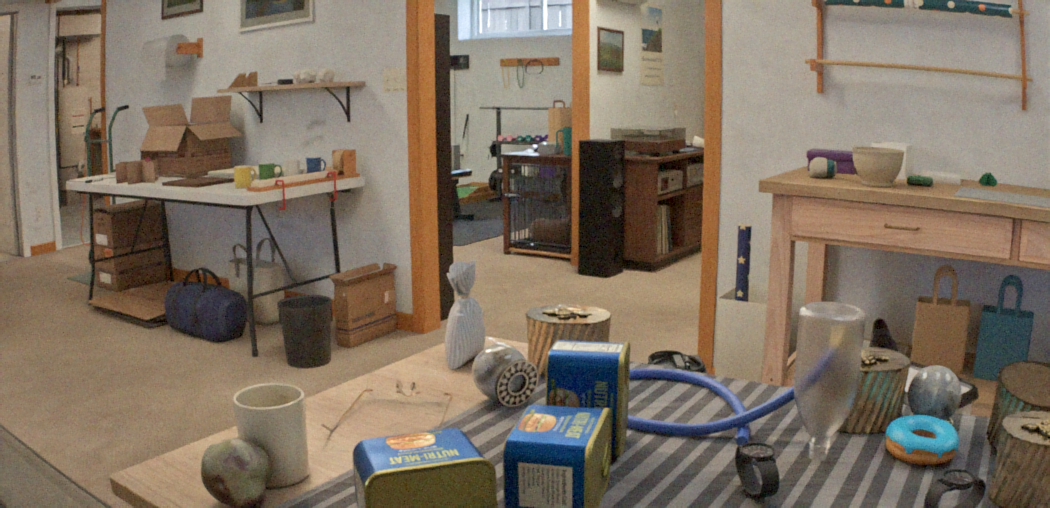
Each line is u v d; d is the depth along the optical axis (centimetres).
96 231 491.3
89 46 953.9
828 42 283.0
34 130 596.7
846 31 278.5
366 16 394.2
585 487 78.9
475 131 901.1
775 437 100.6
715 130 311.8
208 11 459.4
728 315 284.6
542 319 123.0
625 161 530.5
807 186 235.7
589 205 519.0
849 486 86.4
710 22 304.4
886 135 278.1
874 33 273.0
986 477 84.6
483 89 885.9
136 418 294.1
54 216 624.2
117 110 508.0
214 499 84.4
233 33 449.5
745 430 99.7
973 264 268.3
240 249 476.2
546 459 79.6
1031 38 240.3
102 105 540.1
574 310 126.5
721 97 308.9
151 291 464.9
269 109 442.4
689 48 662.9
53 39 595.9
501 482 90.6
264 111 444.9
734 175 312.4
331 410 110.9
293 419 87.5
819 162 247.9
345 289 379.6
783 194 244.6
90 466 250.2
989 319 238.4
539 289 495.6
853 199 228.9
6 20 569.8
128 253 474.0
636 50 582.2
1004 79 249.7
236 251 478.7
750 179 309.3
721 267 322.0
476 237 659.5
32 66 583.9
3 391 309.9
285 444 87.2
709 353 329.6
